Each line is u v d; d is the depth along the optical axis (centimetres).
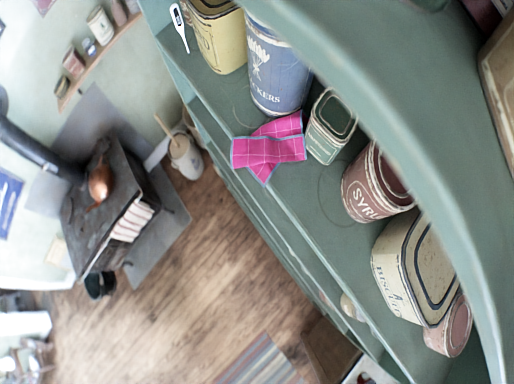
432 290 22.1
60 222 102.3
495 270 5.8
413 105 7.6
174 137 147.9
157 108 147.8
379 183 23.4
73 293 155.8
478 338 23.2
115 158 112.1
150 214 127.8
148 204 128.7
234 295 163.0
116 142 114.6
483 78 8.0
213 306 160.7
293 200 35.2
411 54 8.4
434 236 23.8
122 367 143.1
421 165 7.3
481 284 5.9
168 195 180.6
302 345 153.6
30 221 81.1
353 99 9.0
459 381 21.5
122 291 160.5
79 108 87.9
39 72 51.4
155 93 136.7
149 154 171.8
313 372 147.9
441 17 9.8
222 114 38.8
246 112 38.9
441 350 23.3
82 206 105.2
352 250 33.4
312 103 39.4
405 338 29.4
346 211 34.8
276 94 31.9
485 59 7.4
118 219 109.6
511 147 6.2
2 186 47.4
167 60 53.7
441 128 7.4
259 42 24.4
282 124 36.5
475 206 6.6
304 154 35.9
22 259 79.4
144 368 145.1
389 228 31.5
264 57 26.1
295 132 36.6
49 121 71.5
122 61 97.8
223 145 69.9
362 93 8.3
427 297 21.8
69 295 154.8
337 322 86.0
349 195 31.5
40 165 66.9
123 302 158.2
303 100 35.7
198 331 155.7
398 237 26.3
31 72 46.2
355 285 32.1
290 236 63.5
